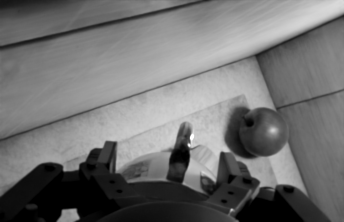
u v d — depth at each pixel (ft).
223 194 0.610
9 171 1.650
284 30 1.545
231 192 0.620
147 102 1.971
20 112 1.088
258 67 2.313
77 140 1.792
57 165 0.689
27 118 1.280
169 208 0.410
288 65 2.163
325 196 2.229
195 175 0.832
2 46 0.497
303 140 2.234
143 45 0.797
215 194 0.607
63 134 1.769
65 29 0.505
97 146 1.827
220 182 0.811
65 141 1.768
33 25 0.447
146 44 0.799
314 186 2.269
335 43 1.915
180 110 2.045
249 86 2.262
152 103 1.982
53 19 0.452
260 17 1.000
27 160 1.687
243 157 2.161
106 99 1.636
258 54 2.306
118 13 0.522
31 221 0.556
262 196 0.695
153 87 1.919
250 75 2.278
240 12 0.833
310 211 0.624
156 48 0.887
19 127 1.460
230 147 2.135
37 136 1.720
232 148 2.140
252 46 1.714
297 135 2.256
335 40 1.910
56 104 1.203
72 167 1.759
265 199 0.686
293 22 1.386
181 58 1.223
